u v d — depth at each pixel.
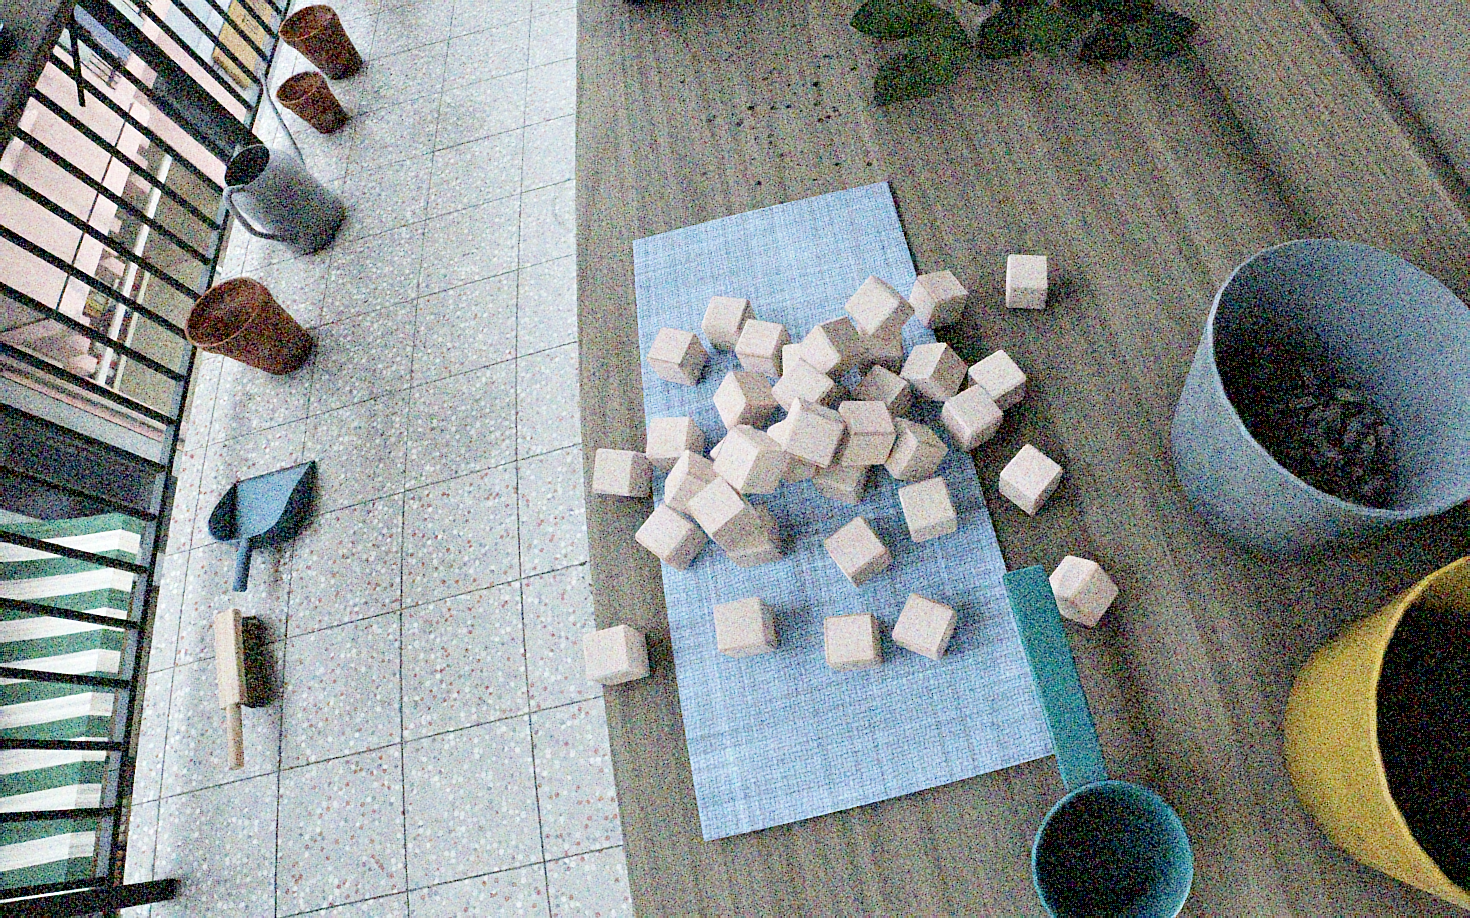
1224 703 0.299
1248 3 0.380
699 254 0.385
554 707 1.122
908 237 0.391
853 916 0.269
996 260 0.384
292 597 1.187
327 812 1.051
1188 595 0.317
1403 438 0.322
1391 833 0.210
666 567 0.319
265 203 1.351
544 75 1.697
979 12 0.469
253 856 1.022
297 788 1.064
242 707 1.111
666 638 0.310
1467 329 0.275
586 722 1.113
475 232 1.499
